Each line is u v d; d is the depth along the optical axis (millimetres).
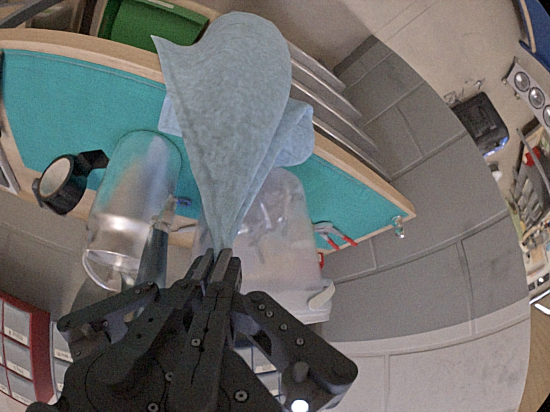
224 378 52
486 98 789
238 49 193
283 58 233
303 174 320
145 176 202
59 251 384
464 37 562
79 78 146
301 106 224
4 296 180
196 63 198
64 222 420
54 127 191
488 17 341
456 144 411
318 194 369
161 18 560
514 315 176
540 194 862
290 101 229
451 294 347
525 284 177
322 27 762
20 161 226
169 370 52
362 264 603
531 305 1776
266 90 189
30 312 201
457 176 402
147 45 654
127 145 211
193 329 65
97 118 200
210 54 198
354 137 486
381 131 653
